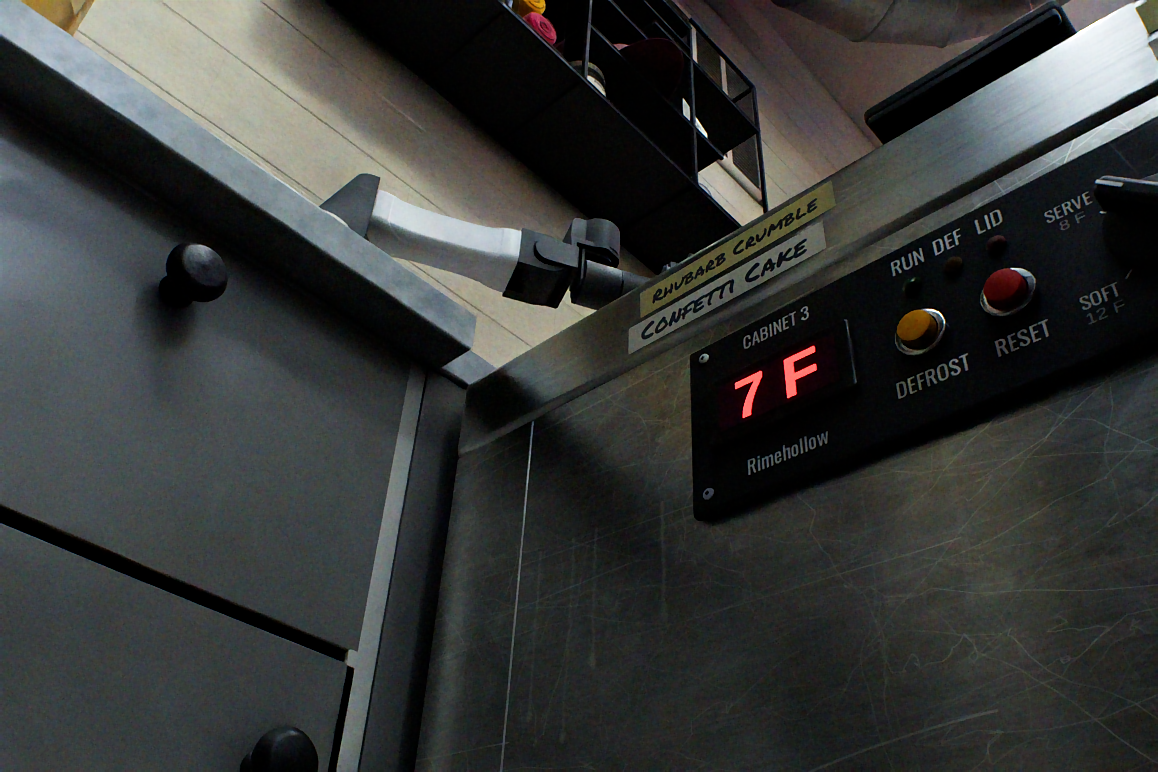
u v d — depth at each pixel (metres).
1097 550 0.316
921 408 0.384
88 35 1.135
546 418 0.577
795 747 0.361
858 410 0.406
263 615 0.503
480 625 0.529
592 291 1.209
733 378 0.462
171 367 0.519
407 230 1.150
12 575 0.419
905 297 0.417
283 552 0.526
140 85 0.530
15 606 0.415
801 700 0.369
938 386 0.383
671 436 0.492
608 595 0.470
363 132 1.439
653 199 1.770
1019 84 0.433
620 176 1.732
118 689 0.434
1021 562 0.333
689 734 0.398
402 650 0.557
